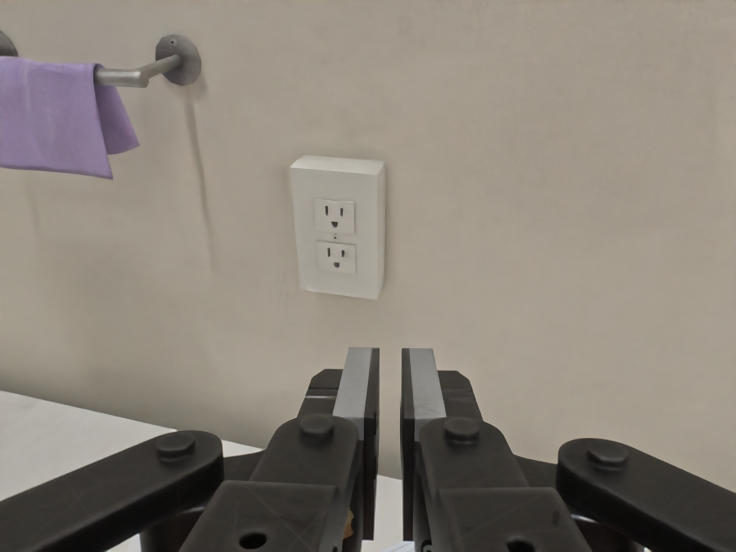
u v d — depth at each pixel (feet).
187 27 1.448
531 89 1.331
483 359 1.790
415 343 1.821
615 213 1.441
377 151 1.504
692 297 1.512
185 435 0.250
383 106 1.436
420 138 1.457
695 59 1.220
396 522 1.741
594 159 1.382
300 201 1.519
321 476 0.226
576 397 1.783
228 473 0.258
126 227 1.850
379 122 1.461
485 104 1.374
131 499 0.211
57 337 2.234
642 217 1.430
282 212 1.676
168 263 1.890
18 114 1.394
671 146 1.325
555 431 1.879
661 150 1.335
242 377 2.102
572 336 1.666
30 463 1.941
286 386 2.072
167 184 1.721
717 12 1.167
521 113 1.365
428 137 1.451
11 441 2.025
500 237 1.552
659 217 1.420
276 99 1.494
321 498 0.184
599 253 1.508
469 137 1.426
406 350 0.386
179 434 0.251
